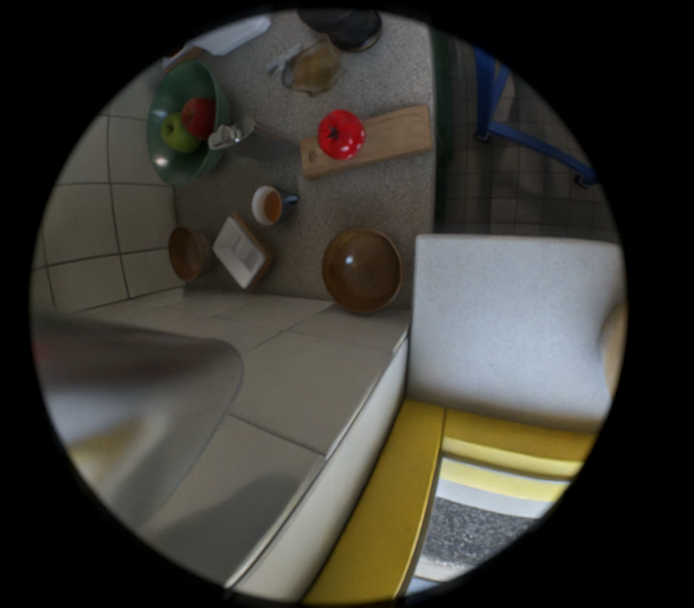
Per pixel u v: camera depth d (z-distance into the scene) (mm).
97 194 459
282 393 206
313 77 378
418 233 373
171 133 458
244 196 507
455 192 1083
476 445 264
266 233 504
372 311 363
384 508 202
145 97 495
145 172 539
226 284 599
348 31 285
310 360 257
